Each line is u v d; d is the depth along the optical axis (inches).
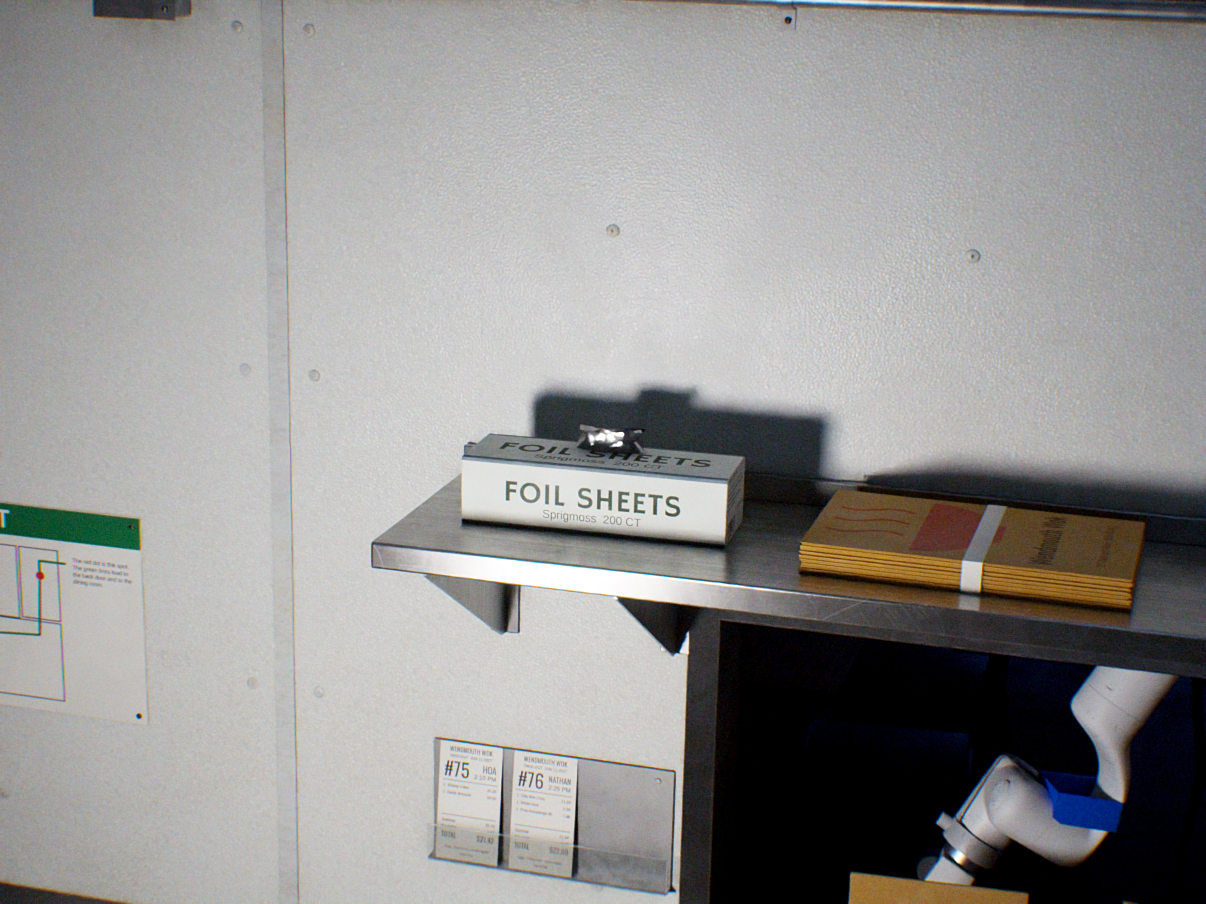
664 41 90.21
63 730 108.09
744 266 91.73
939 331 90.03
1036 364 89.22
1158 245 86.56
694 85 90.33
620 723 99.03
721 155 90.77
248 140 96.84
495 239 94.66
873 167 89.05
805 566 84.22
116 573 104.68
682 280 92.68
